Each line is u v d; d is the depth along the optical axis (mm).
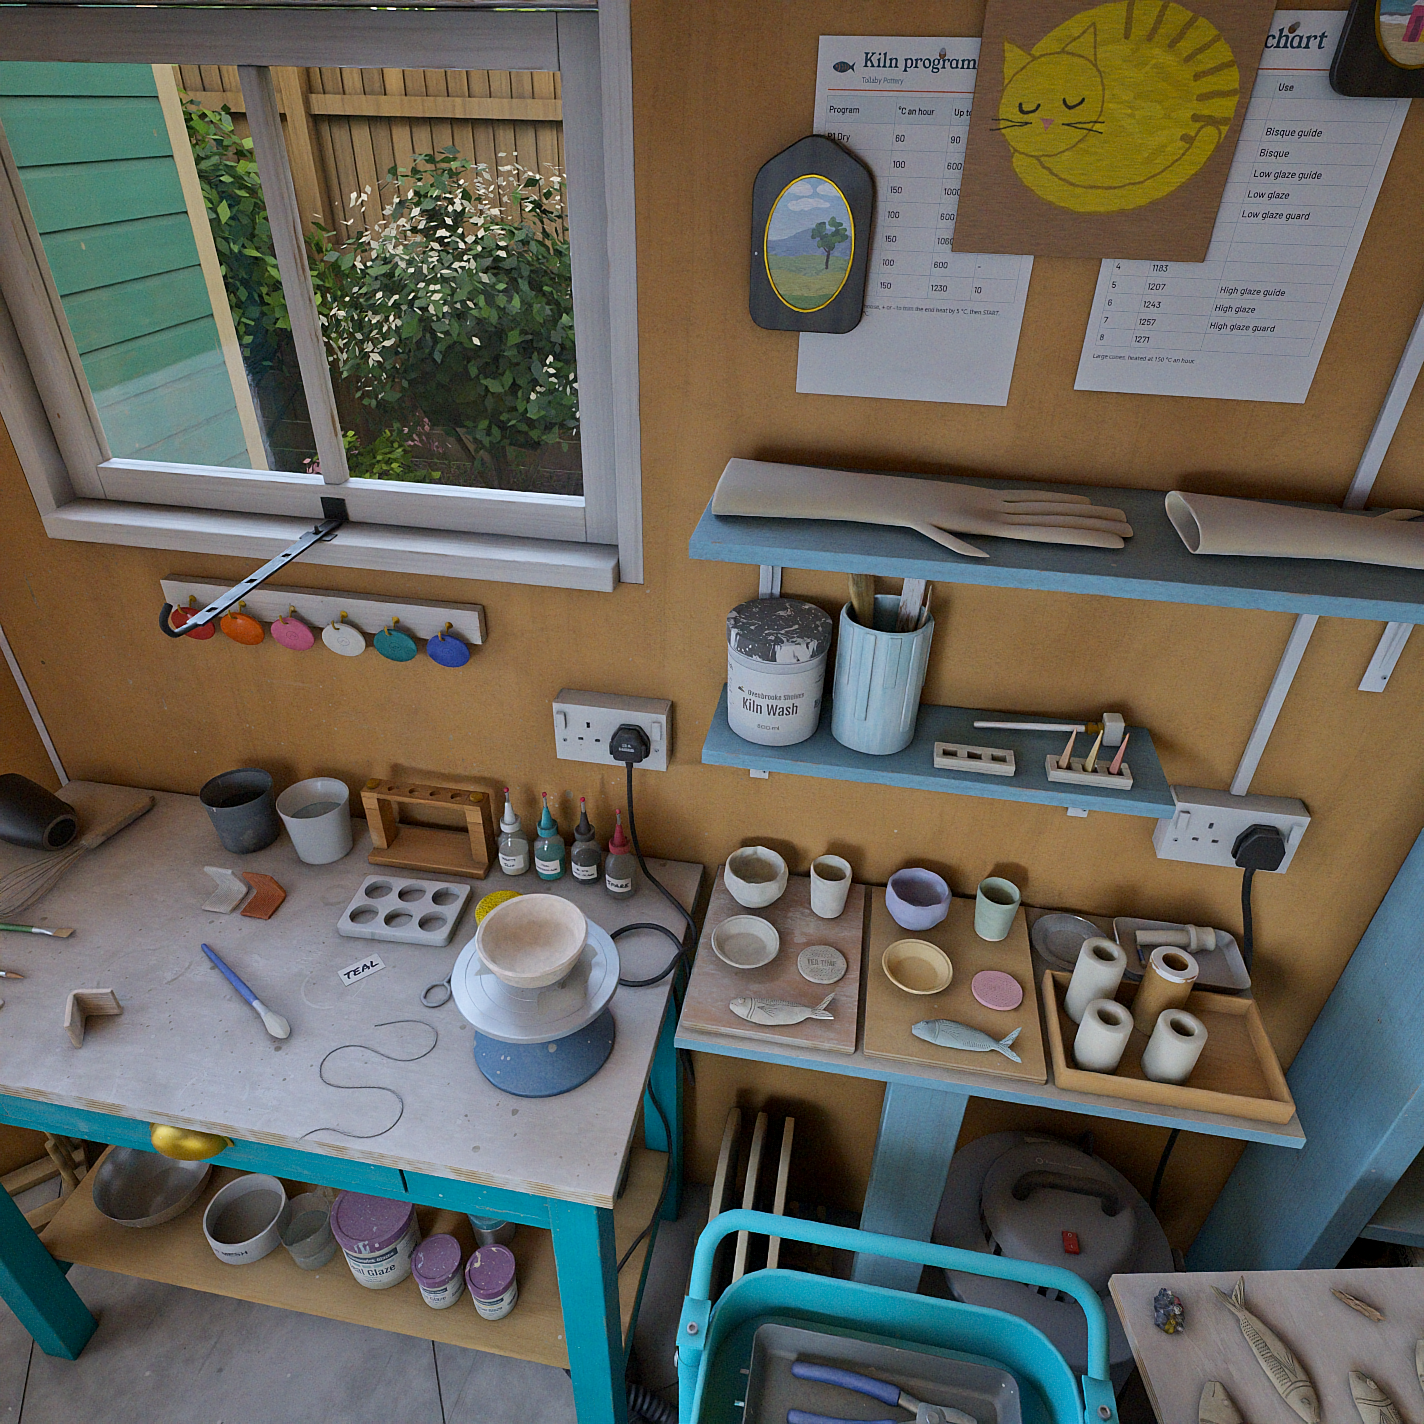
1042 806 1198
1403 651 1011
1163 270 860
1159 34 764
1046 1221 1292
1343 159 795
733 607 1124
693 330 963
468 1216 1428
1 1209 1343
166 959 1180
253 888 1287
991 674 1111
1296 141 794
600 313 1000
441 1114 1008
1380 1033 1149
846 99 834
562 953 1026
